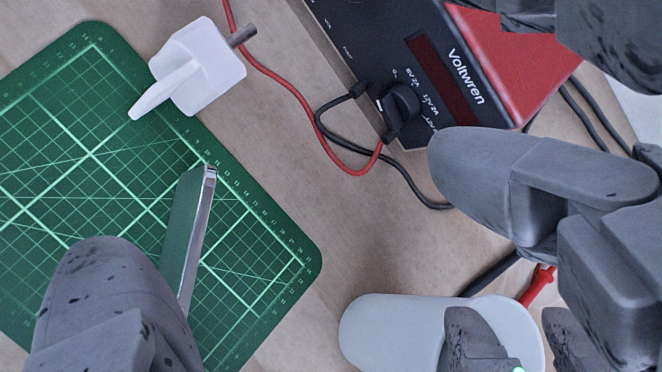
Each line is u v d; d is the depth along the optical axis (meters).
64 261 0.079
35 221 0.317
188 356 0.070
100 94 0.339
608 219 0.095
